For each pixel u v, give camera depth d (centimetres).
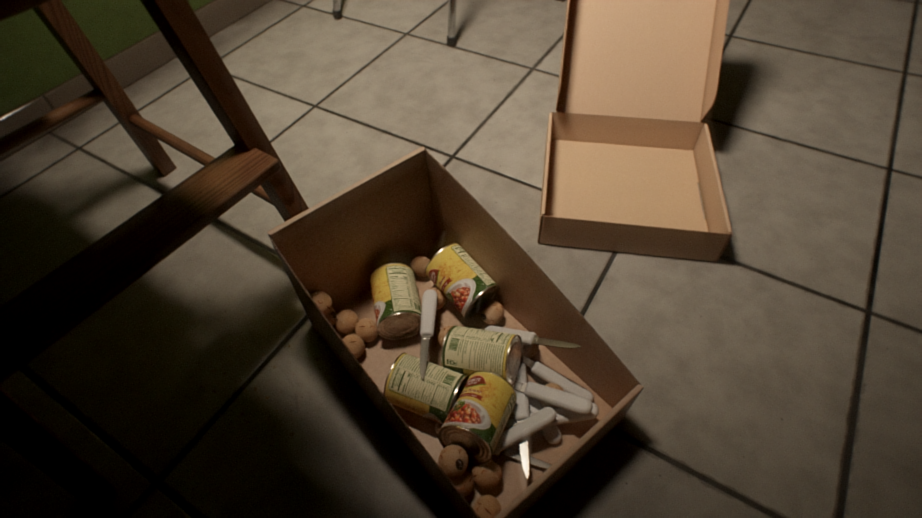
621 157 111.7
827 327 83.7
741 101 122.7
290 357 85.4
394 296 82.7
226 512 70.7
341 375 82.9
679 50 105.9
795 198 102.1
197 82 64.9
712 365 80.6
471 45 144.8
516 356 77.5
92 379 84.6
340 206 76.0
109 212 109.6
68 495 73.2
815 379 78.3
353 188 75.5
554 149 114.5
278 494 71.8
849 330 83.2
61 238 105.4
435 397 72.0
